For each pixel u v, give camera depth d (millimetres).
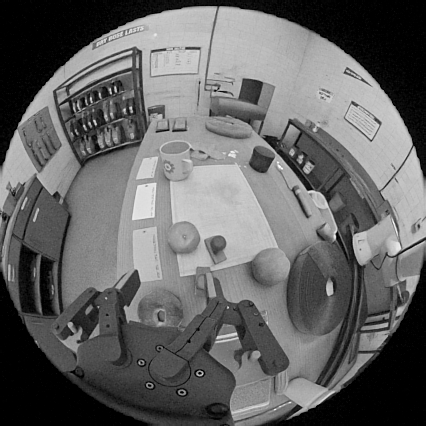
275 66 935
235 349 174
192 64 954
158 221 311
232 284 254
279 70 1002
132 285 96
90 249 921
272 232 330
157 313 196
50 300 384
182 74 1107
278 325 205
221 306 73
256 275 230
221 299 78
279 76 1136
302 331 178
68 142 999
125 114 1216
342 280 218
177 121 653
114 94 851
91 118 968
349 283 212
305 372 100
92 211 1134
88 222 1058
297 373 107
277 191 417
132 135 1560
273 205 380
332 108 863
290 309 214
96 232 1023
